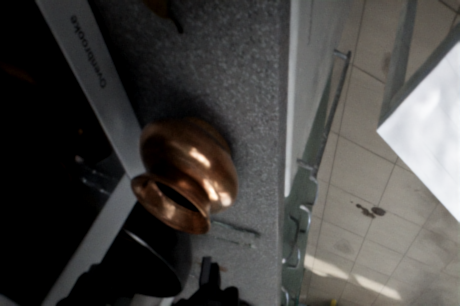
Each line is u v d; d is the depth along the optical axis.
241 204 0.514
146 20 0.308
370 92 1.351
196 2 0.287
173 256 0.533
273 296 0.793
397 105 0.437
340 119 1.483
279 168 0.445
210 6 0.287
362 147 1.588
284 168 0.481
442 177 0.517
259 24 0.292
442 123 0.441
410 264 2.351
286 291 1.049
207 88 0.355
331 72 1.109
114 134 0.358
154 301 0.776
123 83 0.371
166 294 0.657
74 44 0.284
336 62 1.277
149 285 0.675
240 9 0.284
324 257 2.498
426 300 2.756
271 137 0.393
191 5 0.289
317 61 0.542
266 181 0.459
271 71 0.325
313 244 2.378
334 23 0.632
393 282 2.612
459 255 2.152
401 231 2.061
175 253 0.537
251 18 0.289
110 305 0.899
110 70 0.331
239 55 0.318
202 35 0.309
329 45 0.637
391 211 1.925
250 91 0.348
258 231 0.569
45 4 0.252
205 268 0.270
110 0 0.299
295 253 1.424
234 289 0.257
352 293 2.915
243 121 0.382
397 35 0.565
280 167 0.450
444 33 1.126
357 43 1.206
